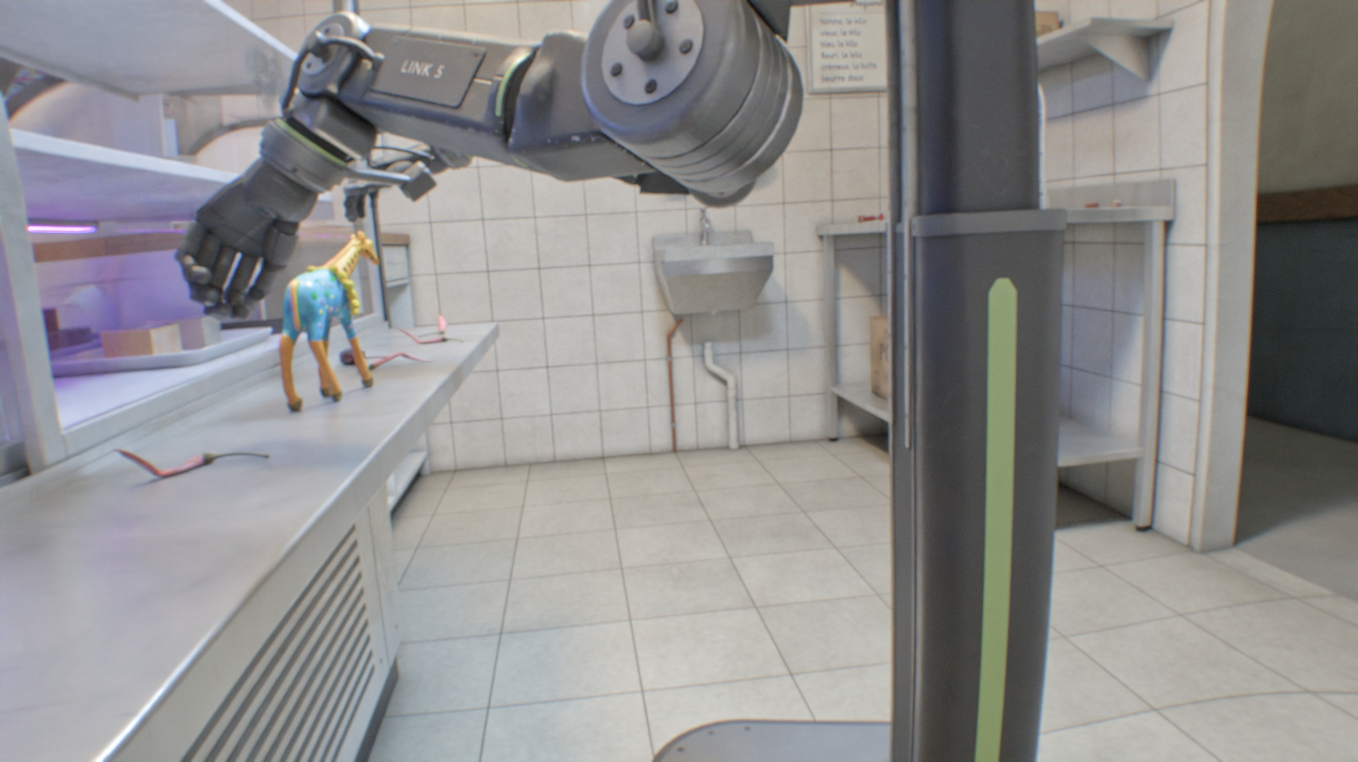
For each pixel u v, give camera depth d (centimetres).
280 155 55.0
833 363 324.3
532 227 308.8
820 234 316.2
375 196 103.7
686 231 315.4
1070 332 250.2
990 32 56.7
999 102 57.5
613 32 39.3
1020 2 56.2
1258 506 223.8
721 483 282.4
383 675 147.0
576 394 321.0
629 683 158.0
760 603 189.0
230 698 82.4
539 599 198.1
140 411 63.6
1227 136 179.5
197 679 27.8
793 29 307.6
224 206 56.4
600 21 39.9
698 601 191.8
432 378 89.4
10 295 48.3
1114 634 161.9
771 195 316.8
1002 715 63.9
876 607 183.7
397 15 291.7
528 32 297.6
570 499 274.4
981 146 58.2
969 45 57.1
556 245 310.9
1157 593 177.6
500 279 310.6
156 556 38.0
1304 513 216.0
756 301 322.9
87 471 54.2
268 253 60.1
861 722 100.6
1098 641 159.9
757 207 316.9
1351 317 277.3
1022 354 59.0
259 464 55.2
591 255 312.9
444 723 147.4
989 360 59.4
